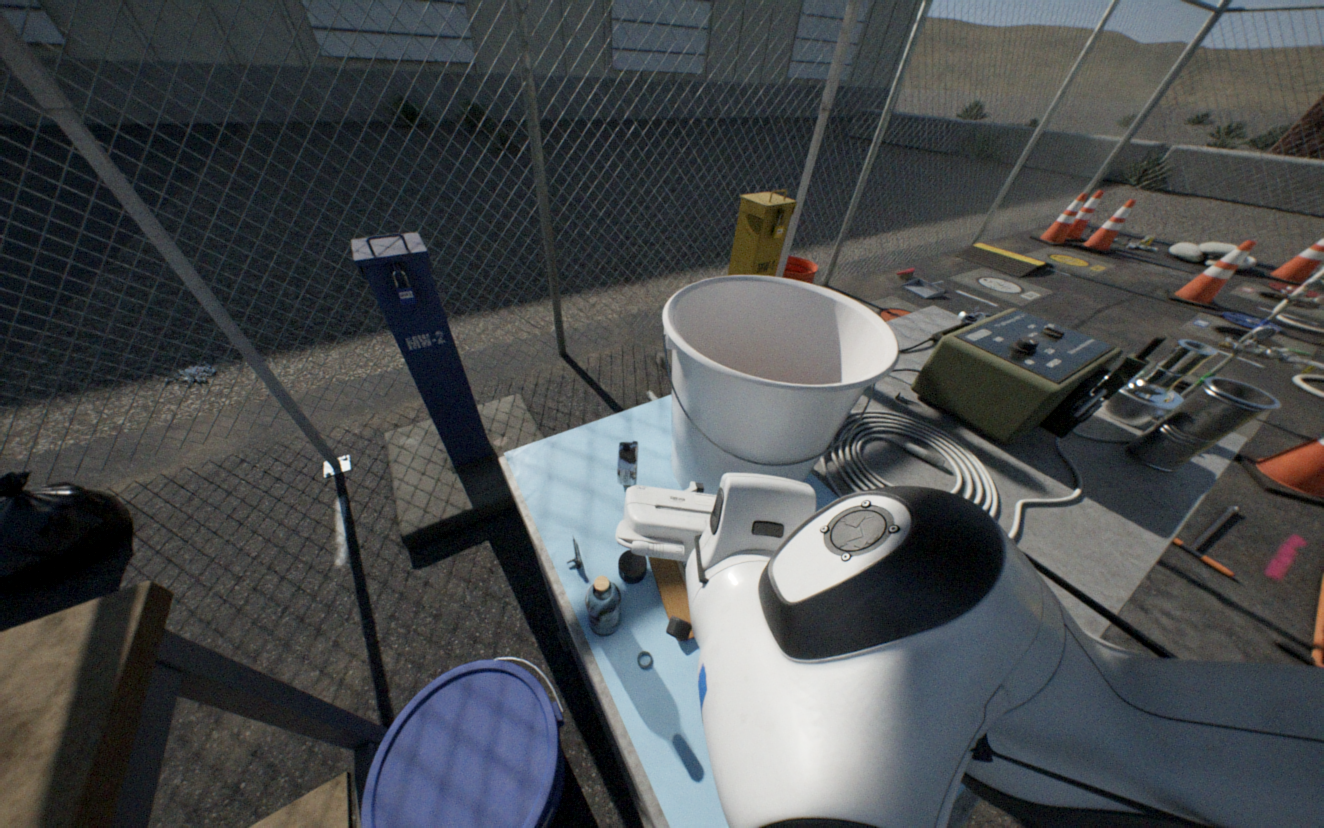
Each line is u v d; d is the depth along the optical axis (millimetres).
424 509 1378
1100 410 801
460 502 1406
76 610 449
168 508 1421
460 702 724
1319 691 138
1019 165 3548
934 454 668
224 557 1294
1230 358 2062
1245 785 138
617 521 563
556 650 1130
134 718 403
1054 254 3969
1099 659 169
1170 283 3496
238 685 560
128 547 1307
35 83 771
